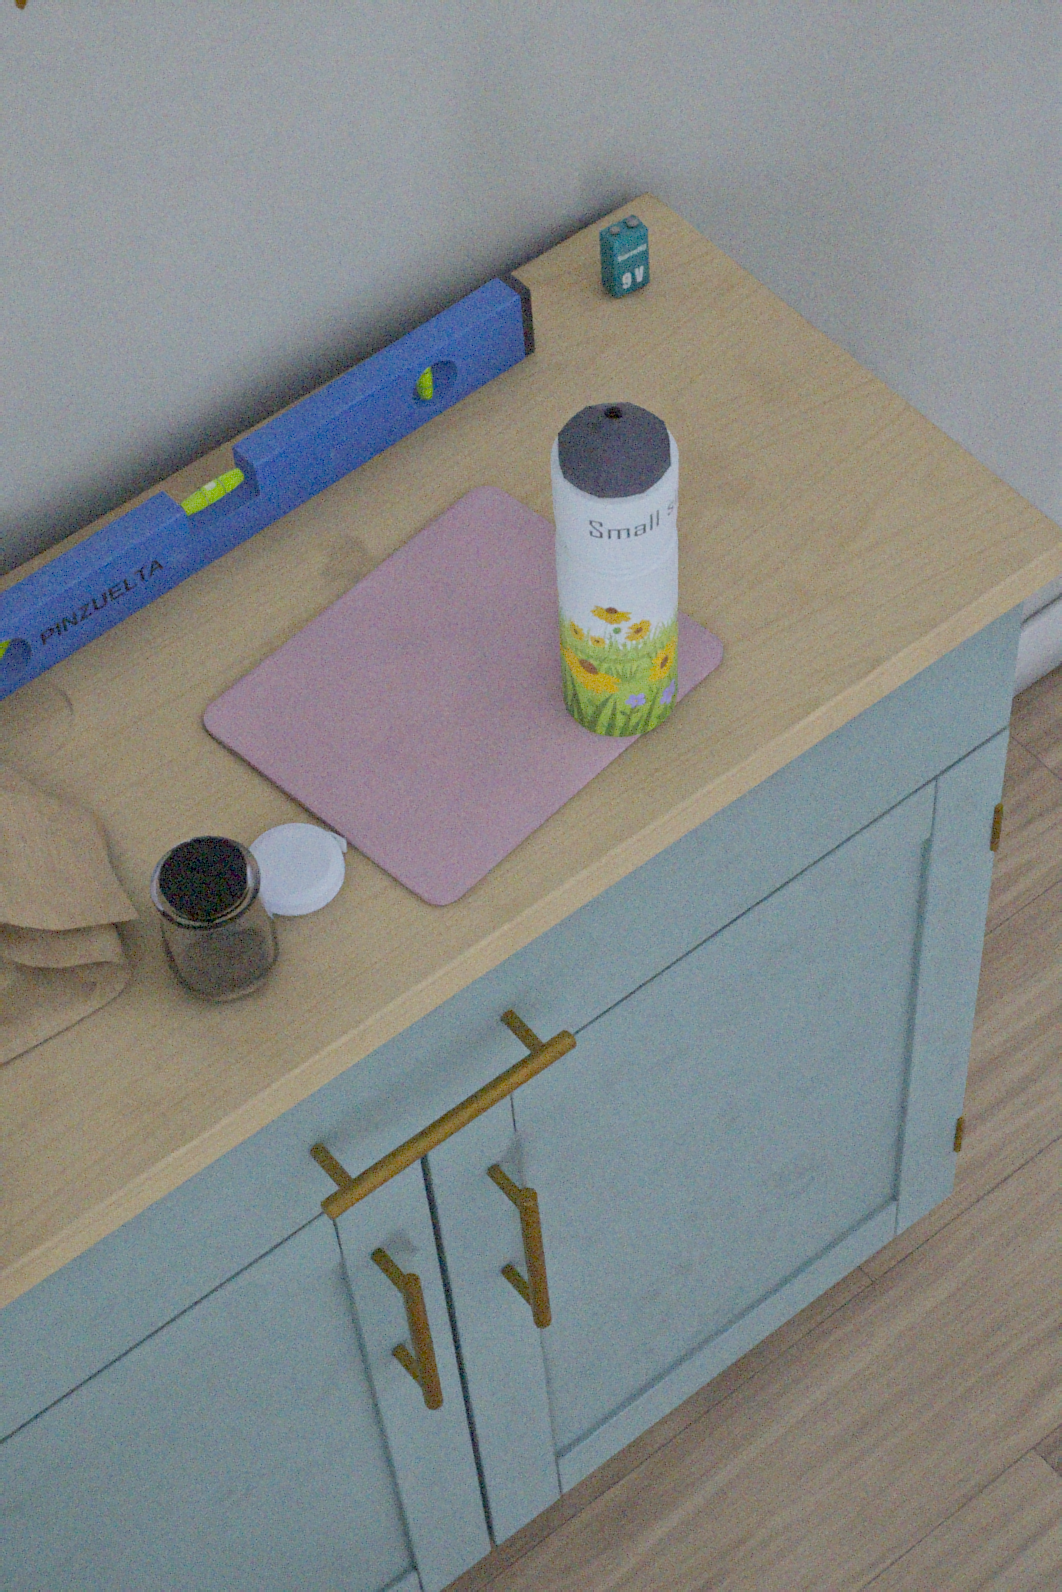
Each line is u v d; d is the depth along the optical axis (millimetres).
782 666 1612
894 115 1980
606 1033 1714
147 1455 1697
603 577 1475
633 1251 1968
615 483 1420
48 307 1586
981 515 1667
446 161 1718
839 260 2049
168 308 1647
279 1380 1745
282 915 1534
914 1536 2217
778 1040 1898
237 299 1679
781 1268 2170
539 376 1746
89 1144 1461
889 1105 2099
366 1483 1929
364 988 1505
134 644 1643
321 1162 1564
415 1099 1609
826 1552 2213
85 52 1488
